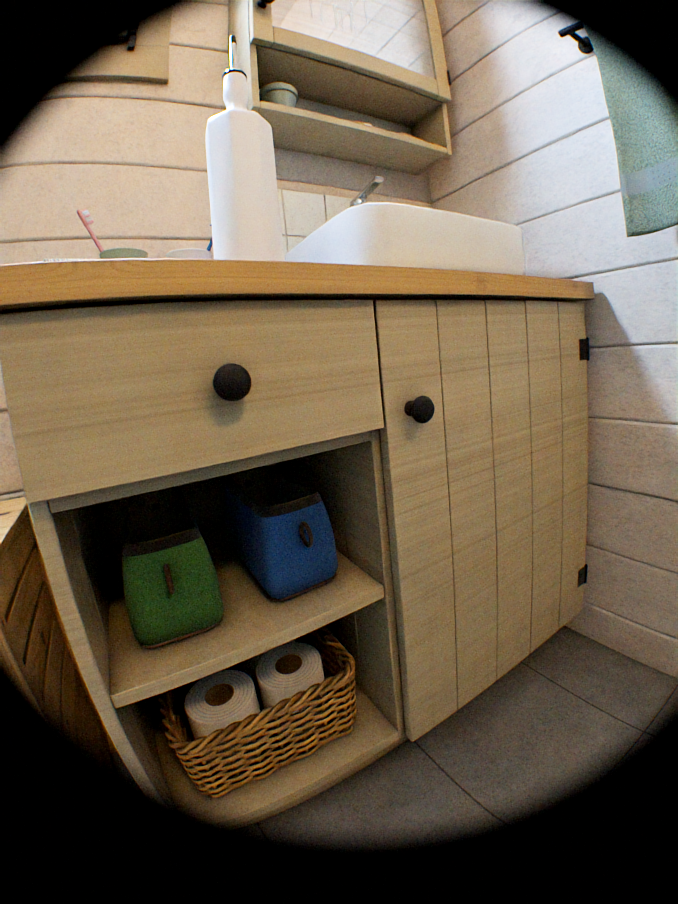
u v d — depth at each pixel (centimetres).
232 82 40.1
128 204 65.8
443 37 88.1
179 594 42.4
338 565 57.9
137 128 65.0
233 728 44.5
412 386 49.0
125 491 34.2
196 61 68.9
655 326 63.0
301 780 47.3
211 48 70.2
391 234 52.9
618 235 65.5
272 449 39.6
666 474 64.6
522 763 54.9
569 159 70.1
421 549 51.6
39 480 28.8
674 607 64.8
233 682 54.4
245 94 41.1
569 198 71.9
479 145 87.0
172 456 34.5
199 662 39.2
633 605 72.0
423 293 47.1
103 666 35.8
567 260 74.8
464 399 54.2
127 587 40.1
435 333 50.5
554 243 76.5
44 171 57.5
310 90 78.4
